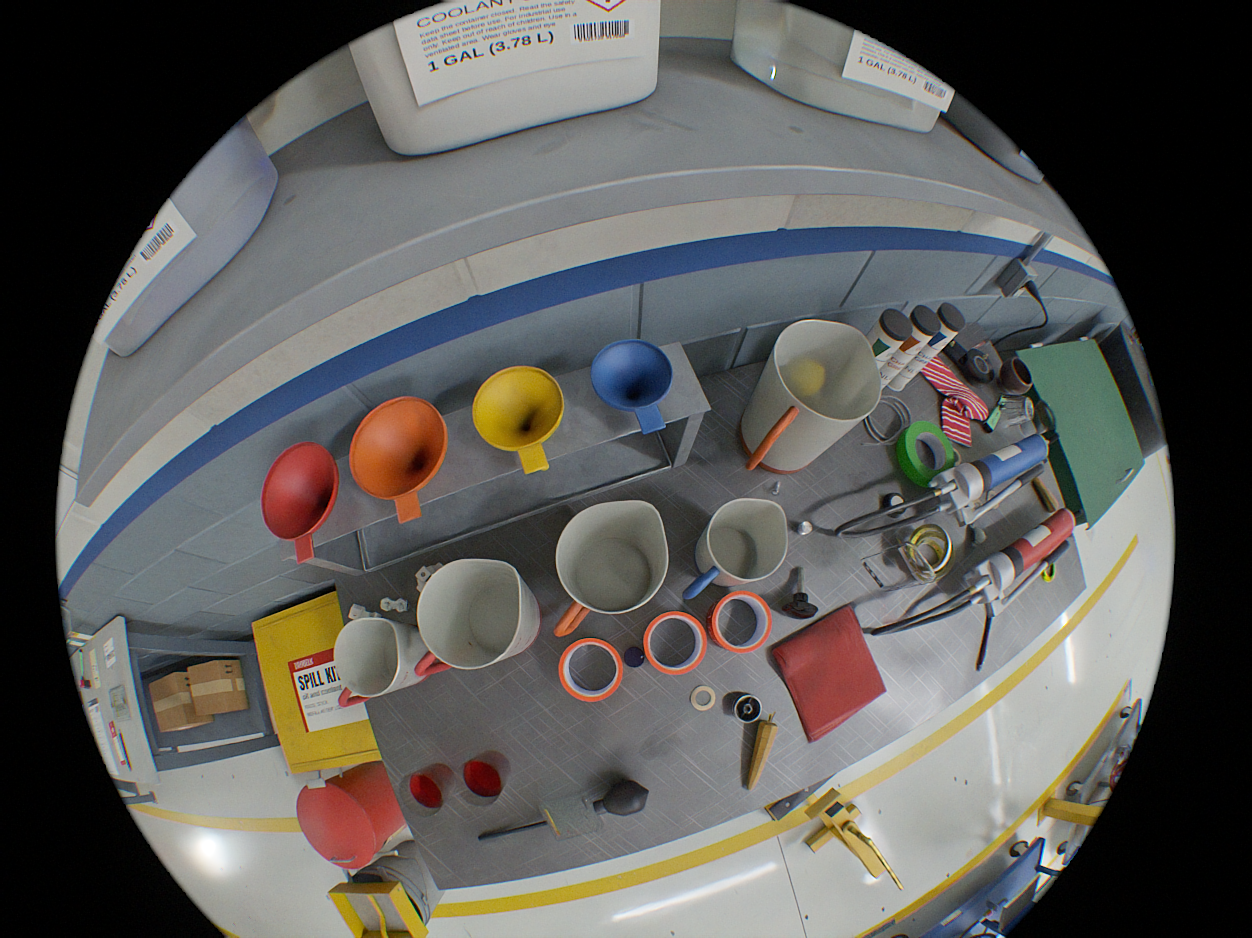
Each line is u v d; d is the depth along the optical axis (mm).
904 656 700
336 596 1267
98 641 698
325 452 500
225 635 1373
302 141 181
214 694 1212
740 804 656
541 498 762
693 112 163
